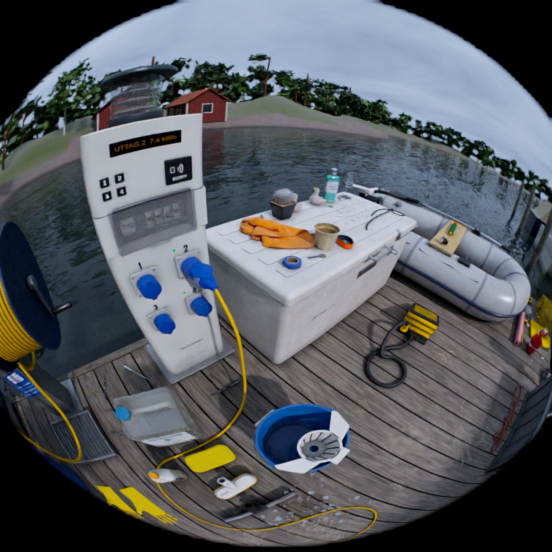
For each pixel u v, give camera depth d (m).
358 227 1.110
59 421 0.547
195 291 0.802
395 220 1.223
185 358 0.964
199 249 0.713
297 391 1.000
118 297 1.925
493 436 0.576
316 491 0.550
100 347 1.468
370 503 0.444
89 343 1.471
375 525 0.261
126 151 0.410
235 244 0.920
